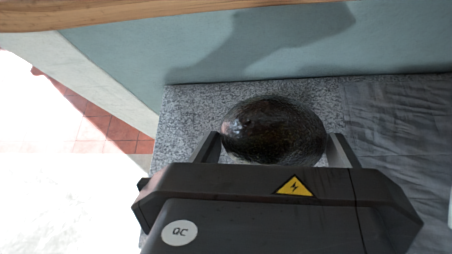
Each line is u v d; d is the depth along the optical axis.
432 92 0.532
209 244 0.087
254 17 0.421
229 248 0.085
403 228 0.103
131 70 0.595
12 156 1.644
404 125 0.511
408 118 0.516
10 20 0.163
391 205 0.096
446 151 0.476
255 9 0.403
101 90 0.701
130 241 1.293
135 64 0.570
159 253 0.085
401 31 0.435
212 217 0.098
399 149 0.493
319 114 0.553
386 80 0.562
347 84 0.572
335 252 0.081
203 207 0.103
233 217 0.098
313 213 0.097
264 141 0.154
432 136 0.492
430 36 0.446
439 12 0.397
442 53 0.492
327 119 0.545
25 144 1.670
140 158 1.490
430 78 0.547
